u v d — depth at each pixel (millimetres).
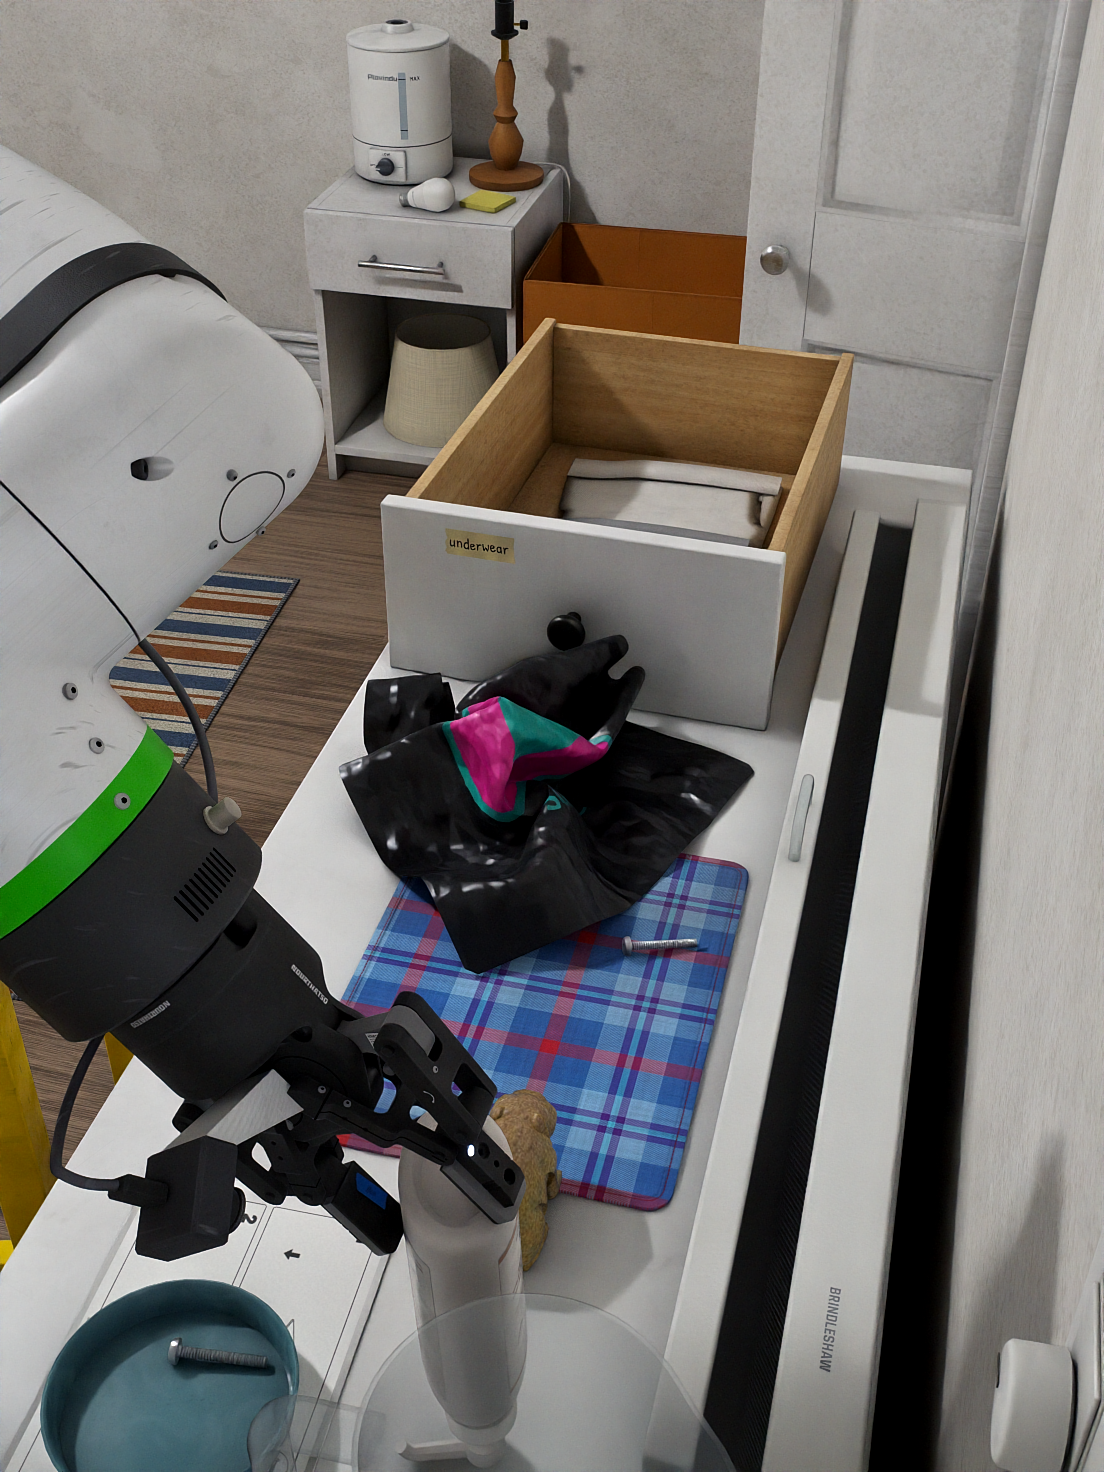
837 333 1776
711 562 1205
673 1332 805
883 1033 963
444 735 1148
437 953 1074
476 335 3390
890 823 1119
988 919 988
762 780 1227
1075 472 870
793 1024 974
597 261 3230
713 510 1515
